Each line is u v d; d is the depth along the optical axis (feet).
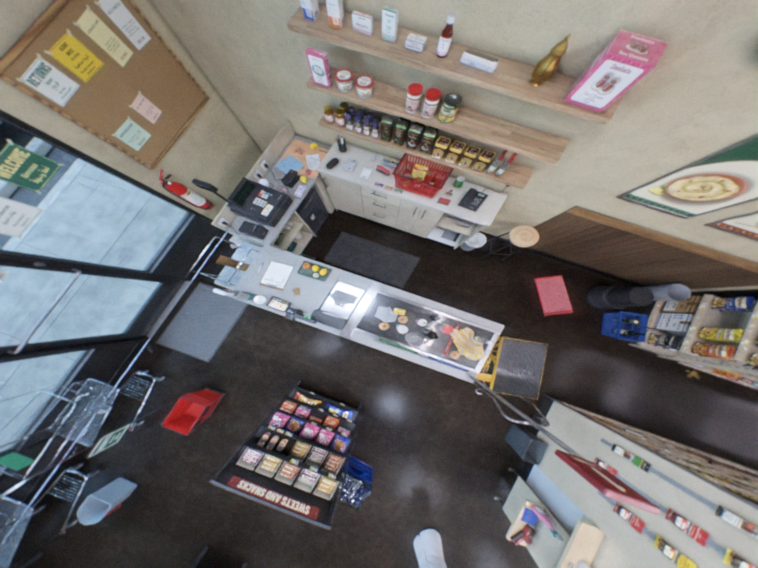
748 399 8.298
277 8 3.673
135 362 8.502
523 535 6.316
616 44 2.589
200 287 8.820
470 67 3.267
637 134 3.689
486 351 5.782
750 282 6.293
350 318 5.890
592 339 8.569
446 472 8.023
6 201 4.164
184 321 8.663
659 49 2.580
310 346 8.560
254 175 6.177
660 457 4.889
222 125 6.688
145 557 7.722
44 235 9.115
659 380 8.385
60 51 3.723
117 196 9.310
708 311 7.160
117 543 7.775
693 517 4.133
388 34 3.242
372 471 7.863
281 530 7.813
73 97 4.083
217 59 5.056
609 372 8.423
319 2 3.406
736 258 5.561
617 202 5.173
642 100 3.245
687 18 2.443
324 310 5.921
